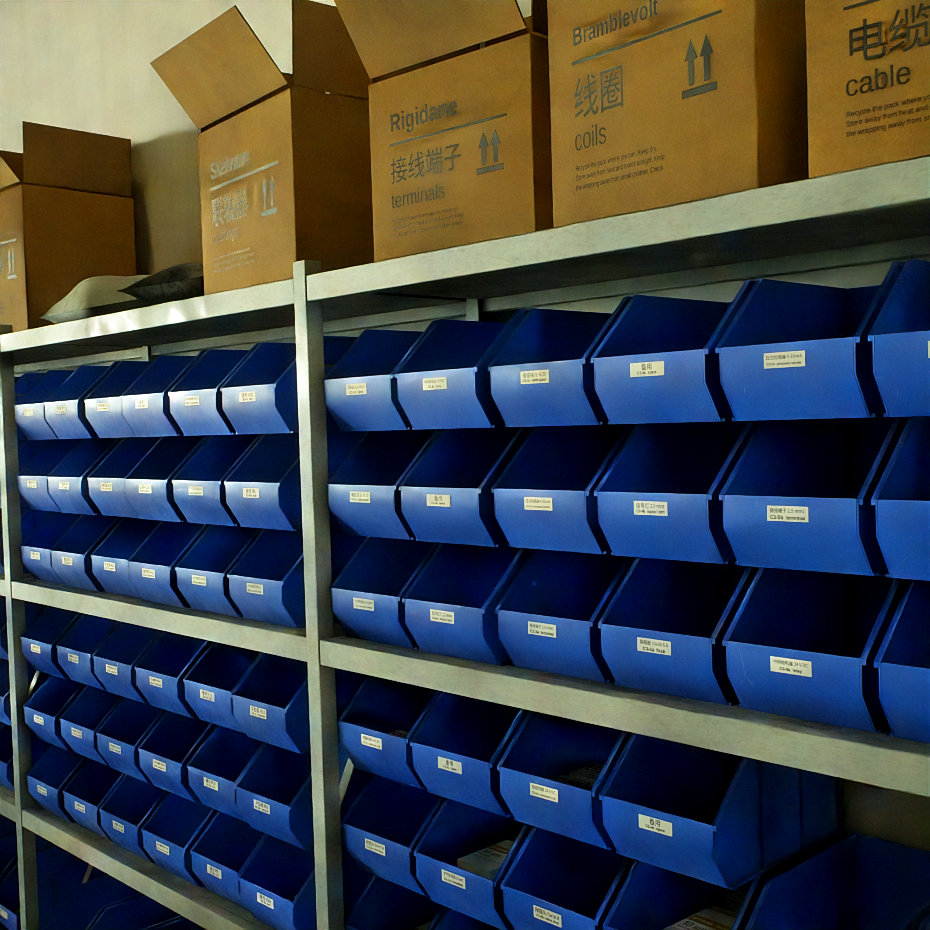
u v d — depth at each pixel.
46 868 3.716
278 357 2.564
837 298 1.780
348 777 2.297
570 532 1.799
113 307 3.024
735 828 1.641
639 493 1.677
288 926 2.393
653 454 1.825
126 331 2.733
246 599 2.440
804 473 1.715
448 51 2.060
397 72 2.262
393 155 2.169
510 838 2.243
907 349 1.371
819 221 1.635
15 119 4.337
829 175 1.416
